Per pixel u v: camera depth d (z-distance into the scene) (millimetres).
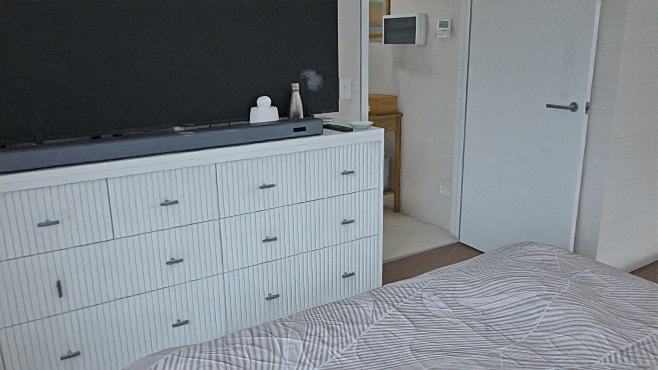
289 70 2331
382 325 1414
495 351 1282
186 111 2126
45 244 1751
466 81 3370
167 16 2010
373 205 2470
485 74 3186
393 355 1279
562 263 1760
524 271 1617
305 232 2297
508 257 1823
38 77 1826
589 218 2878
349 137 2299
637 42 2650
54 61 1842
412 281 1674
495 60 3105
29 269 1741
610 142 2715
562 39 2708
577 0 2607
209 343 1380
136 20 1955
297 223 2266
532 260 1778
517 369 1205
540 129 2902
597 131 2765
